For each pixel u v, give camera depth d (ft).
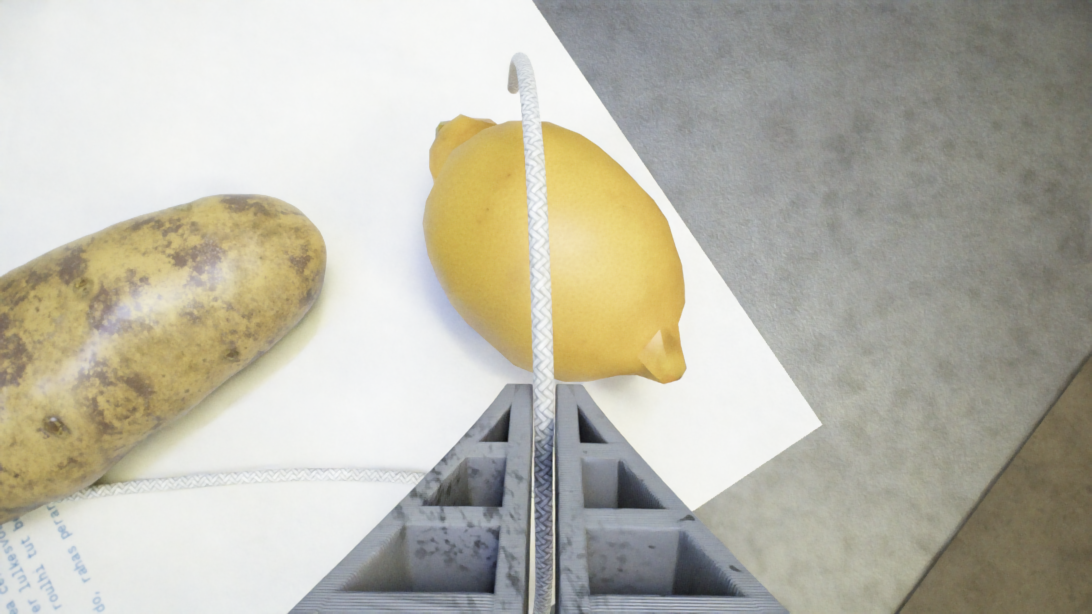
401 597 0.262
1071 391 3.785
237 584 0.613
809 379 0.681
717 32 0.754
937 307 0.703
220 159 0.692
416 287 0.676
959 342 0.697
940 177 0.733
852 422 0.675
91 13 0.716
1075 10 0.783
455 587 0.311
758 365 0.677
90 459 0.555
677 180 0.717
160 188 0.683
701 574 0.288
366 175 0.696
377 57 0.723
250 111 0.704
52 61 0.704
